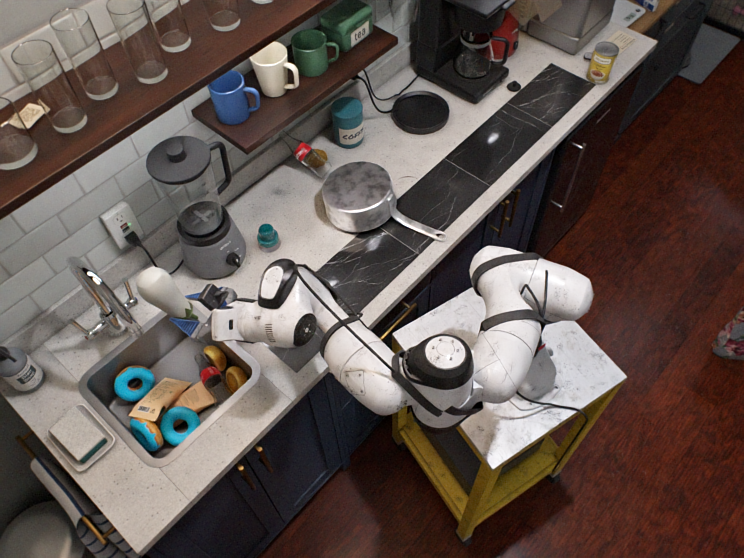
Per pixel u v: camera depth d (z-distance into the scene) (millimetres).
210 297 1317
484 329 1204
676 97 3367
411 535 2174
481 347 1175
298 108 1543
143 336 1609
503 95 2072
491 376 1129
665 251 2814
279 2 1362
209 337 1358
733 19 3653
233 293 1409
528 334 1191
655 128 3242
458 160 1913
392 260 1712
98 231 1540
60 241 1470
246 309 1308
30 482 1892
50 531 1806
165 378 1688
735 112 3295
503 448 1481
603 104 2138
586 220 2920
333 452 2072
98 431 1425
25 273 1445
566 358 1607
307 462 1950
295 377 1528
